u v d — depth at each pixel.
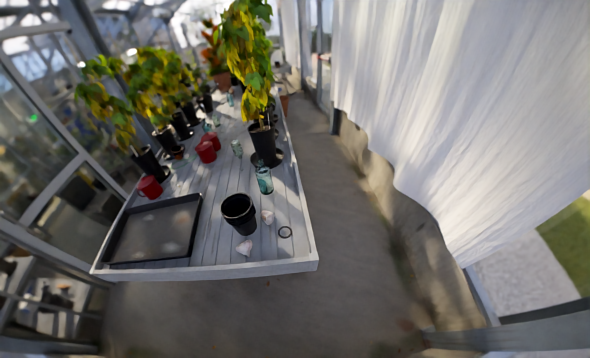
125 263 0.696
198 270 0.607
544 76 0.207
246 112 0.746
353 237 1.480
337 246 1.448
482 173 0.509
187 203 0.896
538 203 0.293
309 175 2.037
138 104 0.880
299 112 3.299
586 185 0.165
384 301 1.123
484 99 0.418
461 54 0.398
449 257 0.843
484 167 0.495
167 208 0.895
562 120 0.188
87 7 0.838
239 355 1.021
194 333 1.126
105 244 0.744
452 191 0.687
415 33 0.584
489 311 0.574
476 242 0.536
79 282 1.220
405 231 1.291
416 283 1.153
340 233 1.521
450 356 0.609
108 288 1.386
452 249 0.666
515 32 0.221
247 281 1.352
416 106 0.804
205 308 1.242
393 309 1.076
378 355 0.916
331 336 1.040
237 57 0.551
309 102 3.653
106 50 1.231
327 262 1.374
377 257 1.337
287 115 3.254
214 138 1.128
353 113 1.500
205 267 0.612
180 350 1.050
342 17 1.128
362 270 1.292
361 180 1.898
